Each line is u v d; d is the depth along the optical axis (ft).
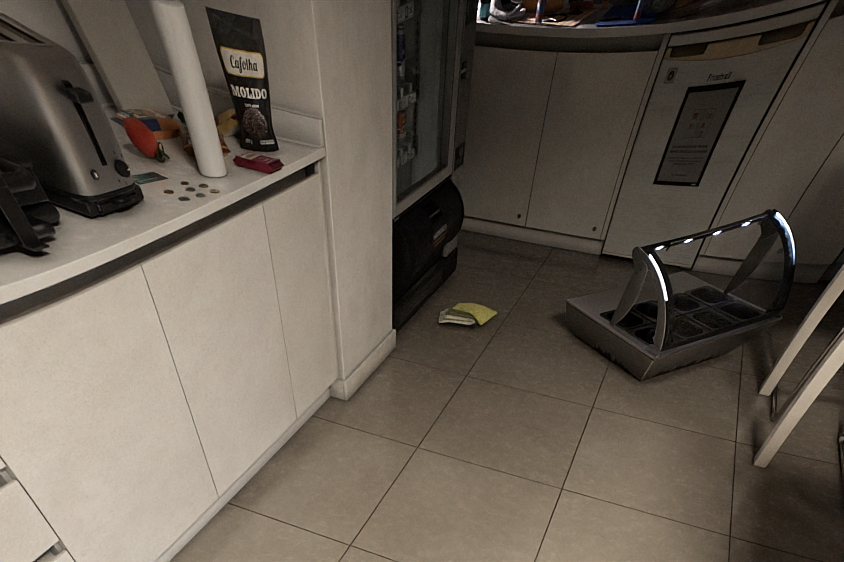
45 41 3.935
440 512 6.425
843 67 9.326
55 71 3.807
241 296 5.302
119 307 4.119
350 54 5.729
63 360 3.848
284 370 6.368
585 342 9.240
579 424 7.686
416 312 9.749
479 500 6.587
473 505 6.525
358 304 7.372
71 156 3.907
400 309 8.836
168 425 4.939
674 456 7.275
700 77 9.617
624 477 6.958
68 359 3.878
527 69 10.250
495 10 10.261
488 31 10.147
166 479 5.132
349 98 5.868
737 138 9.847
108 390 4.246
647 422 7.769
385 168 6.938
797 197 10.087
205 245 4.699
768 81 9.476
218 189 4.742
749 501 6.732
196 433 5.313
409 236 7.972
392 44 6.569
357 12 5.713
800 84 9.459
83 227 4.017
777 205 10.203
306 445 7.161
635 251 7.480
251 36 5.055
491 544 6.111
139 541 5.065
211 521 6.184
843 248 10.423
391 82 6.541
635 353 7.988
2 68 3.709
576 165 10.772
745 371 8.763
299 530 6.145
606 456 7.230
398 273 8.249
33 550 4.093
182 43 4.420
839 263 10.625
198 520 6.002
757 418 7.913
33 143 3.903
